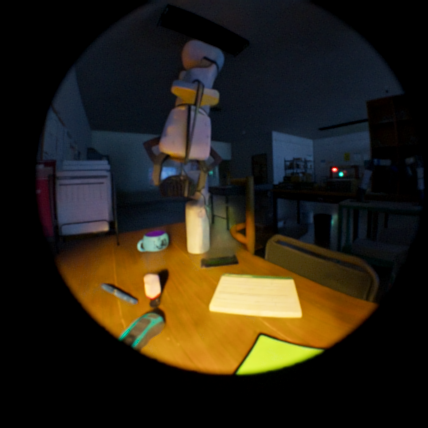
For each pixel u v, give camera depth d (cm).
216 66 38.8
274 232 310.5
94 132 606.4
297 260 56.2
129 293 40.7
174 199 802.3
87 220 68.8
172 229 98.4
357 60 253.1
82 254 61.2
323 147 929.8
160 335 28.2
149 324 28.8
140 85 330.8
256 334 28.8
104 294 38.8
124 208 606.3
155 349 24.5
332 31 195.7
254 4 163.8
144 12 159.9
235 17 184.2
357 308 31.4
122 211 549.1
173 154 33.1
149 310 35.1
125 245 73.6
